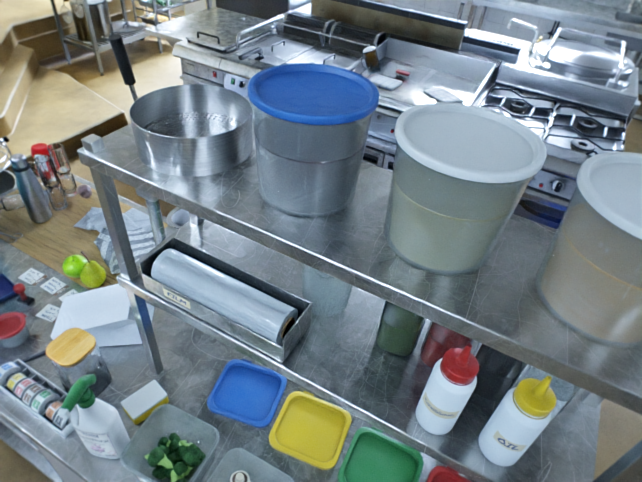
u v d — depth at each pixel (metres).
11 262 1.493
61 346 1.075
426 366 0.870
